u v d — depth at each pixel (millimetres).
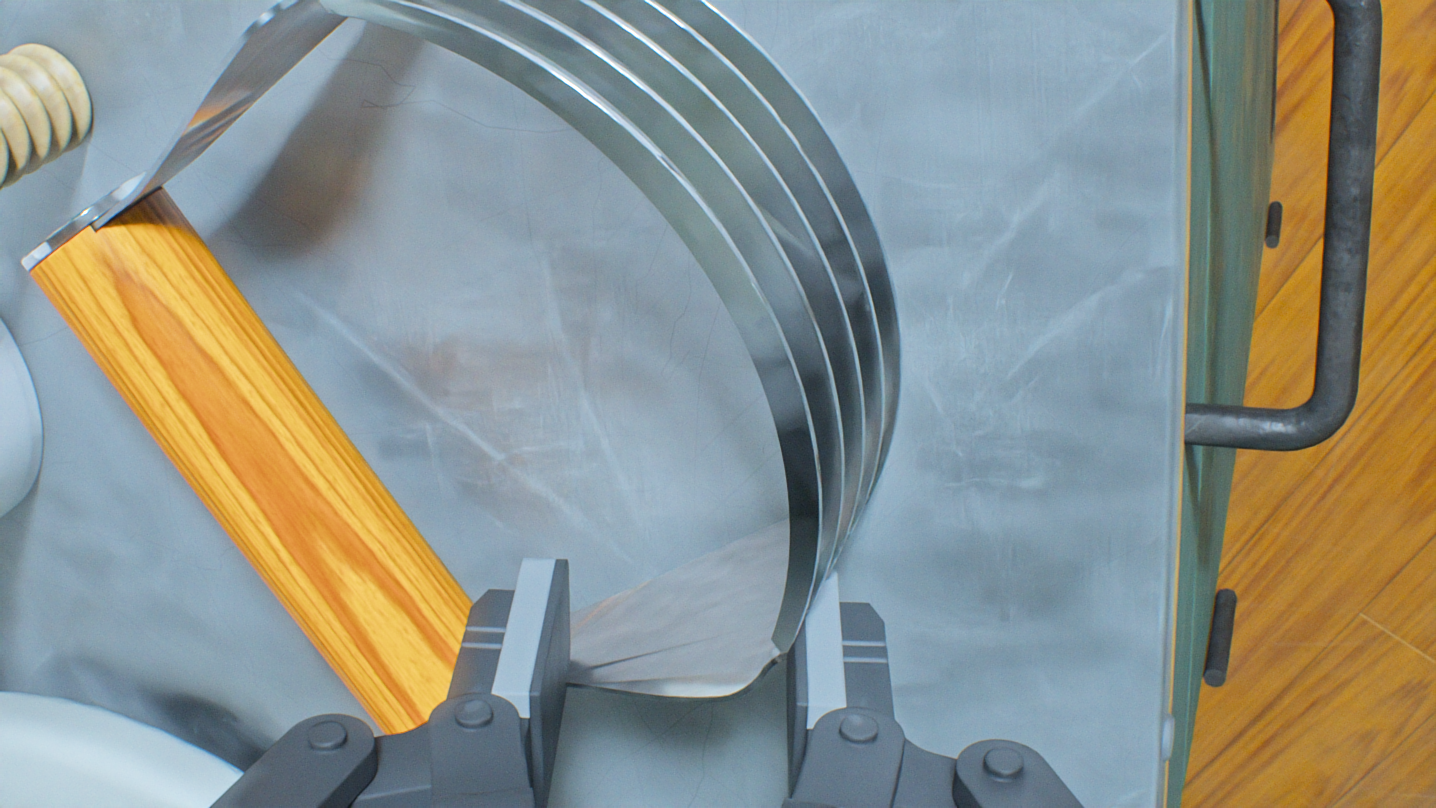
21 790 349
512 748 211
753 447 270
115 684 361
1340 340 360
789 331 215
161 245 261
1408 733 1231
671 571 276
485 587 306
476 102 257
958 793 208
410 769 215
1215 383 502
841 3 229
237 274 291
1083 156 227
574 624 276
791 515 217
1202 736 1300
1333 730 1254
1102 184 228
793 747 227
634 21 223
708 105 214
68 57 281
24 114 271
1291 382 1132
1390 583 1177
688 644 249
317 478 269
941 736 285
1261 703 1266
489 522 298
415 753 218
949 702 281
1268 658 1244
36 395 324
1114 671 266
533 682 226
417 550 280
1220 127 451
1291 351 1122
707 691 232
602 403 276
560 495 289
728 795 310
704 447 273
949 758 218
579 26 215
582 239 262
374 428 297
